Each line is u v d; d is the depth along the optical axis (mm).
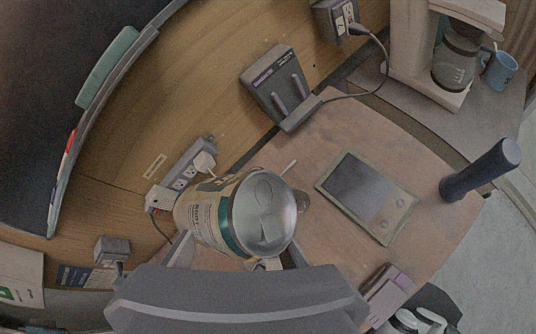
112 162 283
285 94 375
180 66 261
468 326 350
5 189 106
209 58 281
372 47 569
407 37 269
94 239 348
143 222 435
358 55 556
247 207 95
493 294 343
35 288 141
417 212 273
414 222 269
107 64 146
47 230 216
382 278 226
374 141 374
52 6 68
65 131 179
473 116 256
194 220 108
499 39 175
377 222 297
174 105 301
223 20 246
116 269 353
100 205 313
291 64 329
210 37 256
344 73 580
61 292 382
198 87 306
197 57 268
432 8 169
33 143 139
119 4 134
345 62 543
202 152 356
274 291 55
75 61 139
